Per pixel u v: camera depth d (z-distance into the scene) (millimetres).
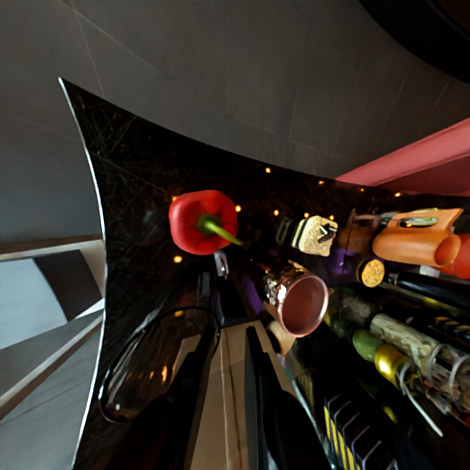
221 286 197
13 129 585
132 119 135
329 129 1141
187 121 741
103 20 631
